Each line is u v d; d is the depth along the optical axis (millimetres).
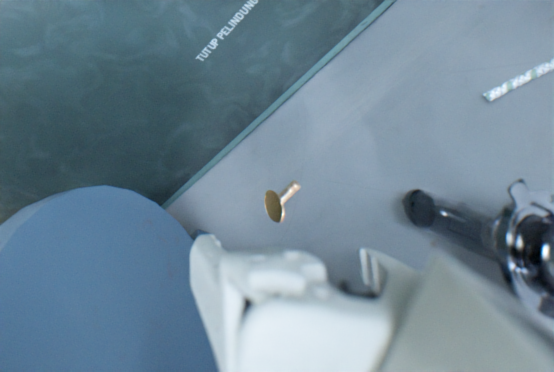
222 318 90
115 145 271
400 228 169
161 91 249
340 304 64
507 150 152
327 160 217
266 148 262
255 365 62
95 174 286
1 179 277
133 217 183
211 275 105
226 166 287
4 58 222
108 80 239
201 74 245
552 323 109
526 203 117
